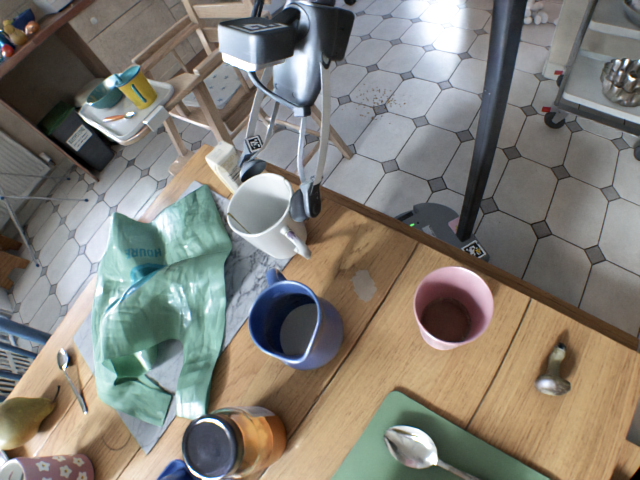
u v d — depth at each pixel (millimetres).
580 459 247
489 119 556
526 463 262
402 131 1494
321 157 328
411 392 332
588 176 1123
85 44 1608
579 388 278
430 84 1604
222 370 402
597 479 234
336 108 1695
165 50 987
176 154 1894
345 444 323
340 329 335
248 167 390
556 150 1221
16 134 1863
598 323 325
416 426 309
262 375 386
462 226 935
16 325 539
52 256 1814
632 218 990
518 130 1323
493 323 341
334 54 298
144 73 967
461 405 310
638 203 1006
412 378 339
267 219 470
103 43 1667
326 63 282
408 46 1818
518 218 1139
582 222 1049
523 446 270
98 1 1525
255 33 211
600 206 1053
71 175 2220
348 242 443
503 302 349
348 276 420
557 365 284
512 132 1326
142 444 373
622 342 306
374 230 441
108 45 1696
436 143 1408
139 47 1858
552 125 1258
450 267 290
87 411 420
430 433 301
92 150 1965
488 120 561
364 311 392
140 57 965
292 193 374
